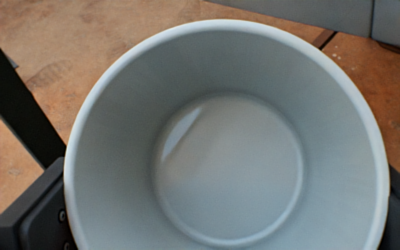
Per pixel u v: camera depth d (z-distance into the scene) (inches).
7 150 46.75
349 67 49.36
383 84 47.20
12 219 3.10
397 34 3.40
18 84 14.26
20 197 3.46
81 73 53.44
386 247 3.45
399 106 45.05
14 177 44.34
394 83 47.13
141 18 59.36
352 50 51.08
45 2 64.36
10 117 14.74
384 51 50.42
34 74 54.24
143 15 59.75
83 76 53.05
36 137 16.29
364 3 3.41
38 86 52.74
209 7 59.35
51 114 49.50
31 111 15.38
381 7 3.33
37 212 3.30
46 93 51.81
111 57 54.78
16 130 15.28
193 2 60.48
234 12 58.07
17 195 42.90
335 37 52.83
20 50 57.63
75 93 51.29
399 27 3.34
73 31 59.08
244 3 4.46
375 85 47.23
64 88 52.04
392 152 41.59
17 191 43.20
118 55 54.89
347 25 3.69
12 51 57.67
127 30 57.98
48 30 59.83
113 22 59.44
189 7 59.83
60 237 3.75
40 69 54.73
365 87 47.19
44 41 58.34
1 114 14.37
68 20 60.84
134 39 56.61
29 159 45.64
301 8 3.94
